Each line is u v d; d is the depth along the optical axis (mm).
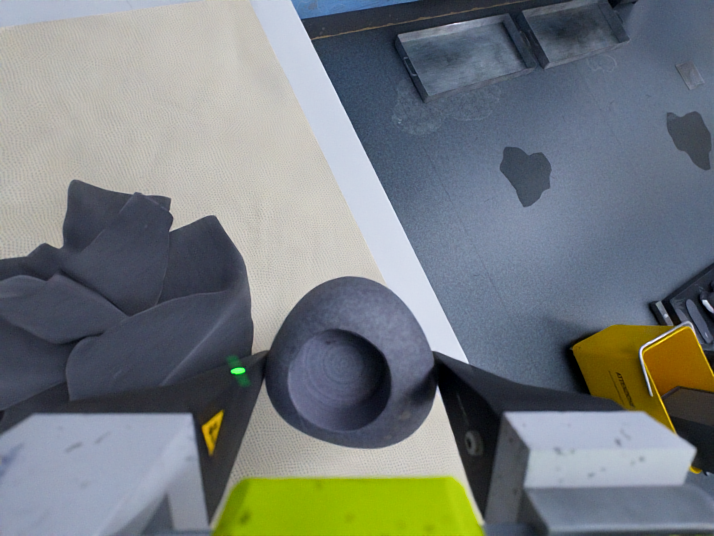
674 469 60
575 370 1283
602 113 1637
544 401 76
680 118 1791
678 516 55
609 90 1688
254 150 223
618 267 1452
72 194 179
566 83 1614
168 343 160
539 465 59
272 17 250
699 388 1066
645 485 61
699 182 1721
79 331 144
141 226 184
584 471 60
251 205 215
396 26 1410
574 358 1293
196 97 220
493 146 1411
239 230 210
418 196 1263
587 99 1630
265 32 245
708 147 1802
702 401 981
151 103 212
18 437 58
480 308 1232
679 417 943
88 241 182
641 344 1013
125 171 199
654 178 1636
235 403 91
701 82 1911
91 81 205
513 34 1557
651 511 56
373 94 1307
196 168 211
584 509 56
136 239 183
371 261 228
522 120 1487
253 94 232
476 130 1405
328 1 1158
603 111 1642
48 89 198
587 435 62
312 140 236
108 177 196
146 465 53
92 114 201
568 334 1310
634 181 1594
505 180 1389
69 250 181
